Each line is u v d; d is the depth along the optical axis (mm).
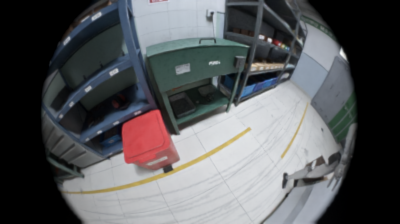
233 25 793
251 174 757
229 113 1255
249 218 454
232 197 634
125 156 448
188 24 655
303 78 1629
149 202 580
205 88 1203
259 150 912
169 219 489
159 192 663
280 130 1054
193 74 577
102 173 651
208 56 521
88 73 434
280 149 882
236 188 687
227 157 895
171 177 770
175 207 580
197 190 698
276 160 806
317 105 1229
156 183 718
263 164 805
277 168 745
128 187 637
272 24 772
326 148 643
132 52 338
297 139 927
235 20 736
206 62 549
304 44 990
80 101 504
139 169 788
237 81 862
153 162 594
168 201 614
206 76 637
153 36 612
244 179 735
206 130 1100
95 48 342
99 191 477
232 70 704
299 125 1078
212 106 1044
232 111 1277
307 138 901
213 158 895
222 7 568
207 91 1211
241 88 1075
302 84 1747
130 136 530
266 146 933
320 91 1024
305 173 369
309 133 950
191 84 1286
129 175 726
